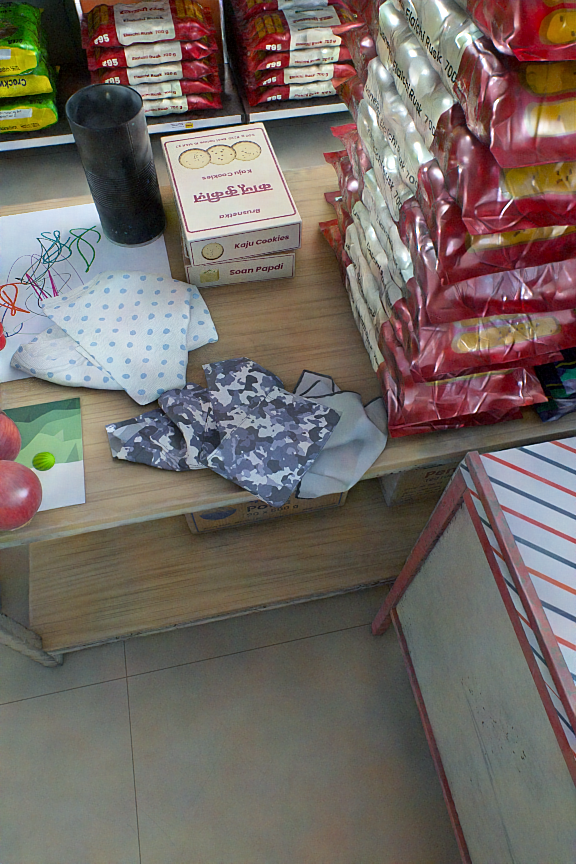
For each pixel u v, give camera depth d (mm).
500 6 386
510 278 584
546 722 604
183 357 819
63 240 957
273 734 1248
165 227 972
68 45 2147
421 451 778
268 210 854
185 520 1333
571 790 577
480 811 854
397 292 693
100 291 873
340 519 1340
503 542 610
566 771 580
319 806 1186
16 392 814
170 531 1320
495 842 815
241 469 717
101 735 1243
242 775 1211
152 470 759
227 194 870
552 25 377
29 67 1812
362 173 727
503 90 413
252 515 1286
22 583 1397
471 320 624
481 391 725
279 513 1309
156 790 1196
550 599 594
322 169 1055
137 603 1241
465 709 841
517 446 823
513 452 676
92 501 737
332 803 1189
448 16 464
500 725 725
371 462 756
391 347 731
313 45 1941
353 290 851
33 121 1958
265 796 1193
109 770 1212
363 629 1356
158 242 958
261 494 725
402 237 629
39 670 1304
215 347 857
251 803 1187
